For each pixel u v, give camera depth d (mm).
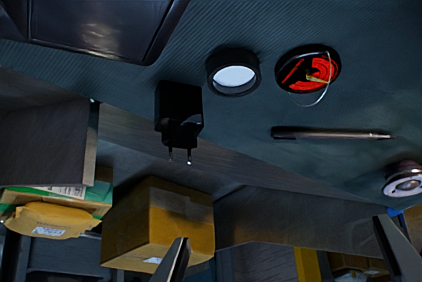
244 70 408
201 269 3316
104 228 1066
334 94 466
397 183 598
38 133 570
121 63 402
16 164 613
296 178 705
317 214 886
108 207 915
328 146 563
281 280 2913
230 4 351
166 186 1014
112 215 1060
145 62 356
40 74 408
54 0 283
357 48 405
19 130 656
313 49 394
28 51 381
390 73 441
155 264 1069
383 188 606
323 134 520
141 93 442
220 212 1124
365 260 3377
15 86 499
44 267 1912
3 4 287
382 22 379
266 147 554
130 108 463
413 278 123
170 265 154
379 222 152
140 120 520
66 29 313
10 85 500
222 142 537
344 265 3193
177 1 283
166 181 1021
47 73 407
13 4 287
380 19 376
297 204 934
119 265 1043
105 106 485
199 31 374
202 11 355
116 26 309
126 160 931
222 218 1111
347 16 370
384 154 592
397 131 541
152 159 935
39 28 312
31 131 600
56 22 305
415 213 848
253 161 631
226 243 1073
